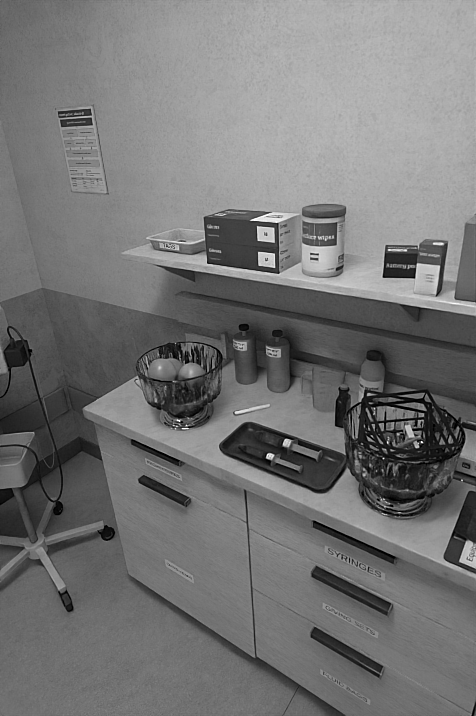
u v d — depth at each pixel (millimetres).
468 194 1136
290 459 1250
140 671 1671
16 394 2391
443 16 1030
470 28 1012
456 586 983
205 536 1466
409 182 1201
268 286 1578
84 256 2084
